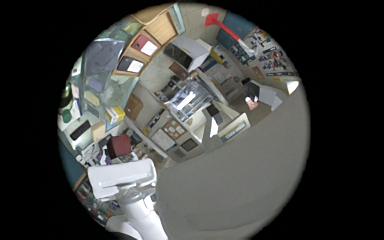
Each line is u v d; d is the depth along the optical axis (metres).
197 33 0.929
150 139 2.079
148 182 0.160
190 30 0.753
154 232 0.059
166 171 0.056
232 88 3.026
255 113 1.616
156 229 0.069
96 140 0.301
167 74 2.380
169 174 0.052
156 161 5.616
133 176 0.150
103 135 0.367
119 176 0.121
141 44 0.156
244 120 1.406
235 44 1.131
